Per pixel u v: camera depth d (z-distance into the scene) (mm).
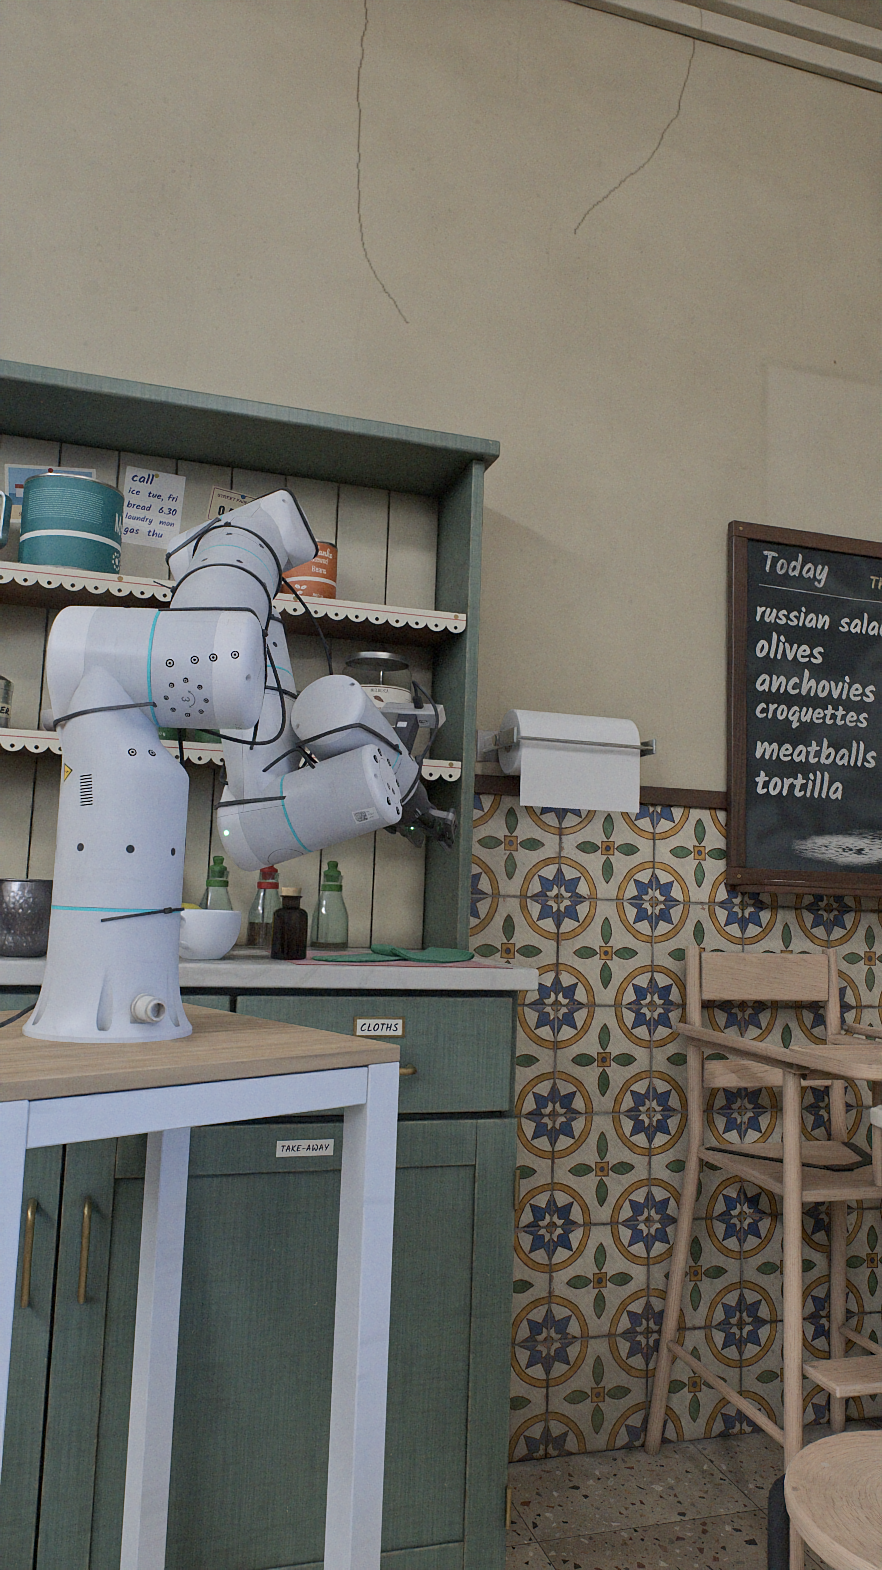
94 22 1940
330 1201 1413
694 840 2135
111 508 1704
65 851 1030
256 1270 1378
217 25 2007
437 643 1945
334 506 1958
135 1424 1256
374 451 1820
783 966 2073
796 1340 1621
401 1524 1400
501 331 2118
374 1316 998
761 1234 2096
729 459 2243
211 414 1700
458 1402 1437
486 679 2039
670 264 2247
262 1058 933
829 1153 1944
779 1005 2156
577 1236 1988
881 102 2452
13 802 1753
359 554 1964
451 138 2126
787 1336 1628
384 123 2087
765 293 2309
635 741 1958
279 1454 1365
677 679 2159
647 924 2088
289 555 1376
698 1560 1648
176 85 1973
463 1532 1422
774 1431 1639
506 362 2115
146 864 1028
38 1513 1296
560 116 2203
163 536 1863
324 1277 1402
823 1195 1692
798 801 2184
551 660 2082
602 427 2163
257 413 1708
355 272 2040
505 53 2180
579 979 2037
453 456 1829
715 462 2233
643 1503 1799
